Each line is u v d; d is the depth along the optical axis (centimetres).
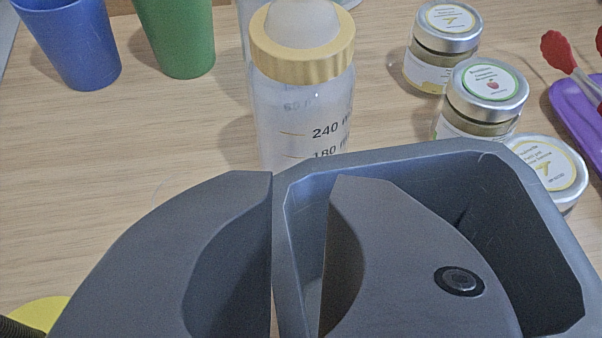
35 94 40.3
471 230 26.1
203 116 38.8
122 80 41.5
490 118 31.3
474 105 30.9
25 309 15.2
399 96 40.5
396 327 6.7
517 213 21.8
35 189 34.2
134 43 44.7
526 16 47.9
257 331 12.2
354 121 38.6
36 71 42.1
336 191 11.5
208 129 38.0
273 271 18.5
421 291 7.4
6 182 34.6
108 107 39.4
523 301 22.1
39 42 36.4
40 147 36.7
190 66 40.3
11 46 43.9
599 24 47.1
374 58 43.6
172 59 39.4
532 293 21.3
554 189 26.6
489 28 46.6
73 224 32.4
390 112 39.3
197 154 36.4
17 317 15.0
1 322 12.1
